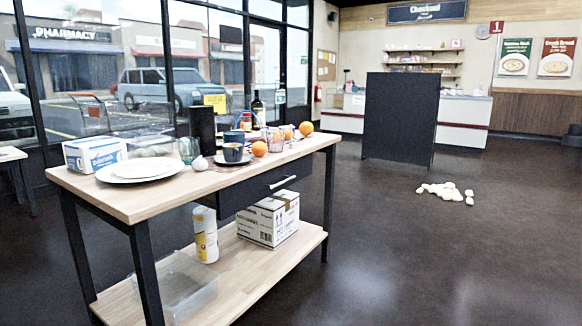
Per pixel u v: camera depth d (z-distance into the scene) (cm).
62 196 100.6
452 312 137.8
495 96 591.4
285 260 146.5
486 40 579.0
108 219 81.7
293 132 157.7
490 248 191.3
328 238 175.4
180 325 105.3
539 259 177.0
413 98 350.2
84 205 91.0
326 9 684.8
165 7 355.0
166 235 210.5
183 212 247.7
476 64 599.1
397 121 367.3
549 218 231.4
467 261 178.1
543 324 127.4
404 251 191.0
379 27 694.0
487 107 425.4
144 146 365.4
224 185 92.1
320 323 133.7
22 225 218.2
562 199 269.2
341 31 750.9
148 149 122.4
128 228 72.7
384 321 134.0
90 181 88.2
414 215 242.3
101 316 107.8
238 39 457.2
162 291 122.9
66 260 176.8
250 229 160.9
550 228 215.1
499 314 134.9
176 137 401.0
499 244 195.7
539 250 186.7
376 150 391.3
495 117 599.5
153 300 78.2
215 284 128.3
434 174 347.4
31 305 138.7
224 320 108.3
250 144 128.0
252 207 156.3
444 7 605.6
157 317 80.1
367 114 387.6
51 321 129.8
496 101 592.2
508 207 254.1
